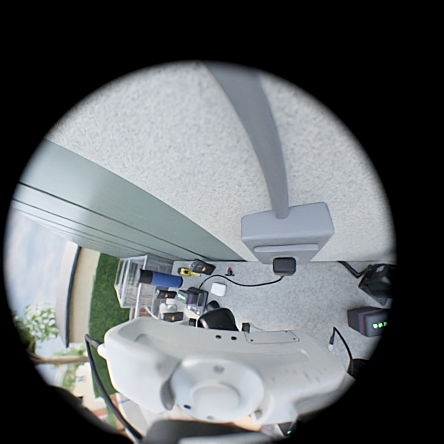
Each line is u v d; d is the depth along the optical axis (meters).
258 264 0.360
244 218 0.133
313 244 0.086
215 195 0.111
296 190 0.072
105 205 0.163
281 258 0.128
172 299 0.649
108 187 0.111
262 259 0.162
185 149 0.062
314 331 0.182
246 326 0.123
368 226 0.056
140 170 0.083
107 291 1.745
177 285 0.593
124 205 0.157
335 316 0.155
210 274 0.491
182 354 0.063
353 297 0.133
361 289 0.120
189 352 0.066
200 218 0.165
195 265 0.399
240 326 0.339
